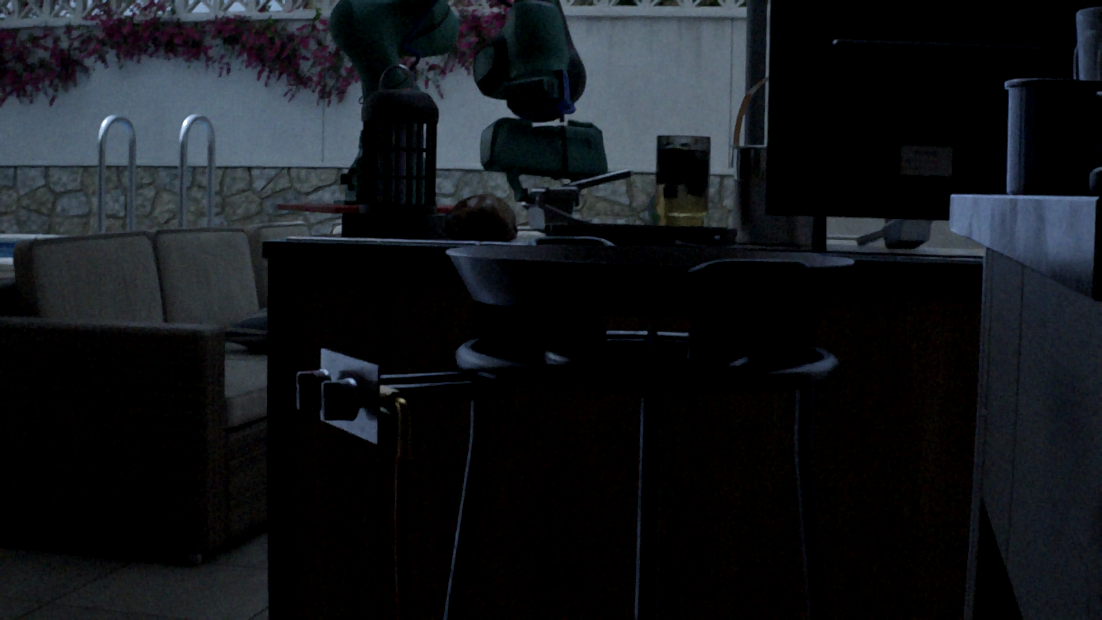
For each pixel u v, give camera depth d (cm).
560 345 158.8
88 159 1170.8
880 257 194.4
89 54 1141.6
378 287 207.8
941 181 201.3
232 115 1142.4
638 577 136.4
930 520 194.6
